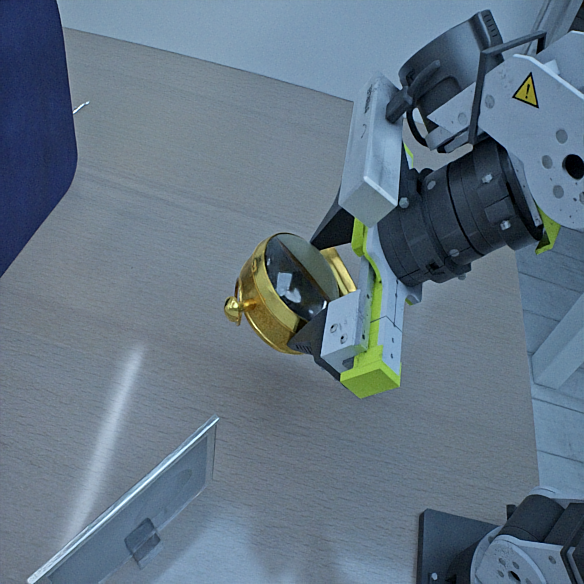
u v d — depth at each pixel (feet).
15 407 1.712
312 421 1.875
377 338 1.043
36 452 1.644
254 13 2.751
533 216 0.921
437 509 1.763
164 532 1.583
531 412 2.040
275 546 1.616
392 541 1.680
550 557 1.124
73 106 2.606
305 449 1.812
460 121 0.900
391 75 2.844
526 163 0.821
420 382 2.037
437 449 1.889
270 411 1.870
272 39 2.838
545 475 4.668
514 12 2.456
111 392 1.806
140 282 2.080
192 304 2.064
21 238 2.037
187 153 2.536
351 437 1.864
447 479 1.830
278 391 1.919
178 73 2.894
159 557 1.540
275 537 1.632
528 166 0.820
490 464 1.887
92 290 2.022
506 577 1.257
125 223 2.233
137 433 1.743
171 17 2.851
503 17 2.486
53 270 2.041
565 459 4.793
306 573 1.585
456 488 1.816
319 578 1.582
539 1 2.391
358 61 2.828
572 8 2.258
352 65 2.852
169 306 2.041
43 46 1.769
